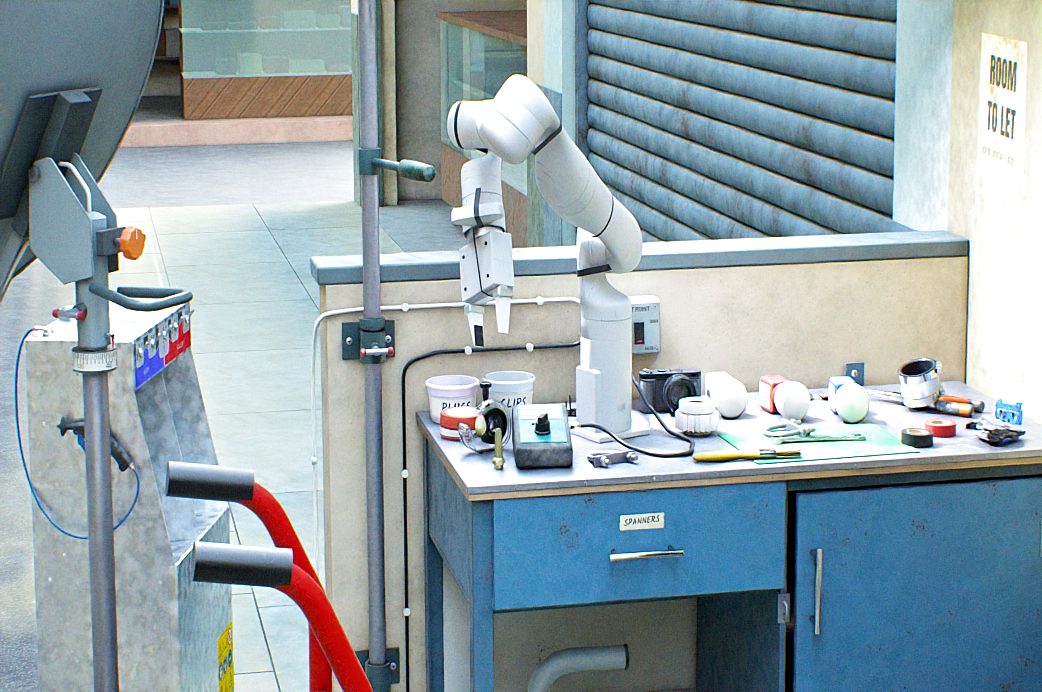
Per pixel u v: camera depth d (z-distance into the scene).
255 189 14.124
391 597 4.092
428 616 4.065
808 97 5.376
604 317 3.792
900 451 3.713
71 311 3.404
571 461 3.625
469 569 3.601
